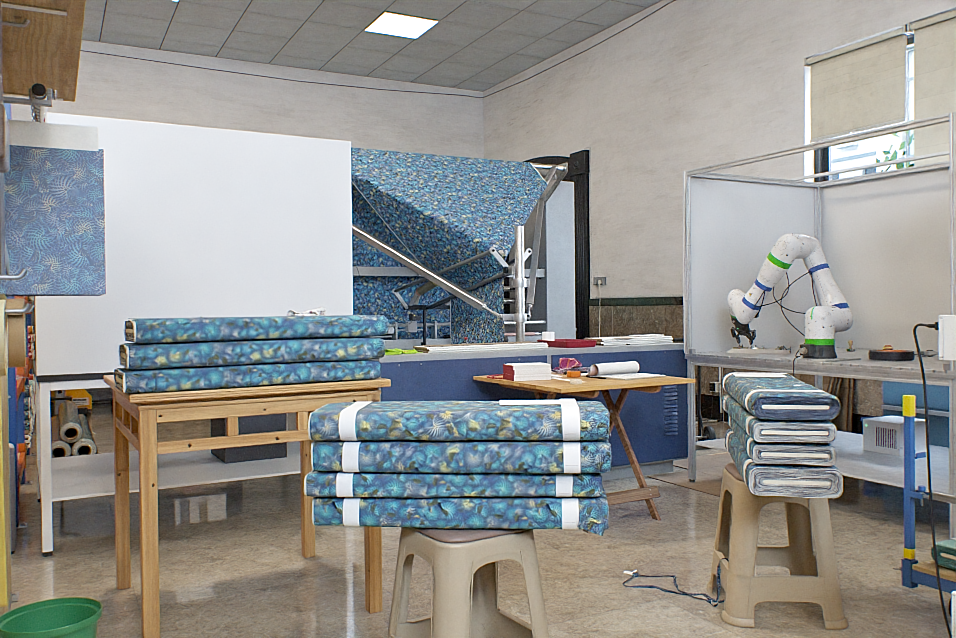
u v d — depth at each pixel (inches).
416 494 79.37
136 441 95.49
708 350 184.87
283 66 376.62
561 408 80.05
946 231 173.22
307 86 381.98
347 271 156.72
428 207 198.62
